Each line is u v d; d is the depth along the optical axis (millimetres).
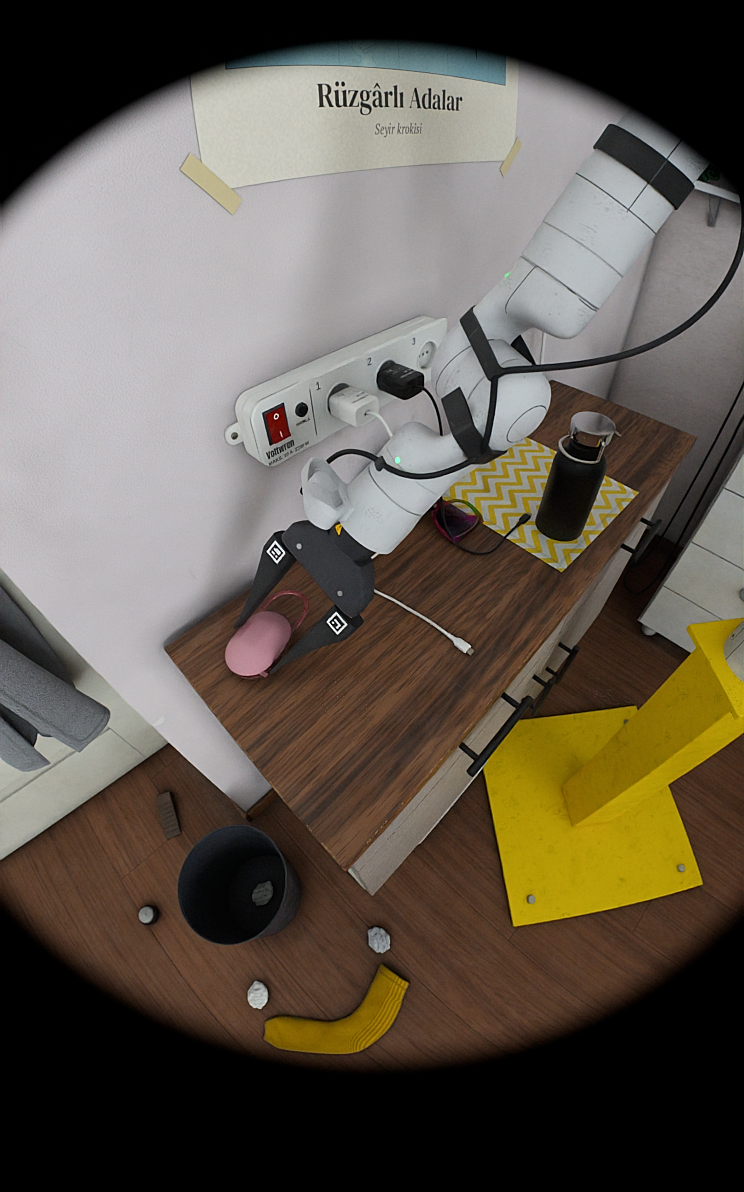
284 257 437
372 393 587
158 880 989
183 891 777
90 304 335
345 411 520
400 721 498
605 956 848
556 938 886
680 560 1134
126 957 864
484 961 867
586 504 620
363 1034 766
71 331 335
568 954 861
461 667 540
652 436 866
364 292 535
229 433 497
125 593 505
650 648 1377
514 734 1205
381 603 609
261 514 602
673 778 770
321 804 441
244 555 618
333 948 897
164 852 1033
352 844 415
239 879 992
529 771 1136
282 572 491
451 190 542
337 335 541
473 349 330
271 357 490
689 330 1196
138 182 308
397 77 397
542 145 612
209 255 383
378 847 544
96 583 470
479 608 598
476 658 548
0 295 282
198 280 389
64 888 959
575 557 652
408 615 594
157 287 366
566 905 921
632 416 918
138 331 375
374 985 833
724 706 540
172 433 451
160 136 297
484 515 719
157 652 588
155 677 608
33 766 710
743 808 1029
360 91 383
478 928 913
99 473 415
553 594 609
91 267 320
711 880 924
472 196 573
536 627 575
